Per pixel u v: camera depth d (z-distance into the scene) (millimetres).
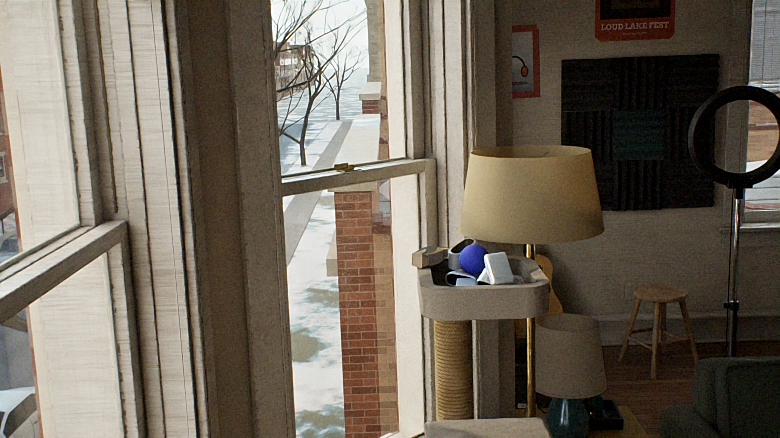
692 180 5218
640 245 5331
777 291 5393
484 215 2118
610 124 5155
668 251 5340
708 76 5102
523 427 1887
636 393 4665
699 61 5102
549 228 2062
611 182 5209
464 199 2212
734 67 5119
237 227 1846
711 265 5359
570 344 2618
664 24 5087
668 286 5054
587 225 2103
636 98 5124
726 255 5348
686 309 4922
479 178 2136
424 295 1871
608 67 5114
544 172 2060
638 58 5093
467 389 2054
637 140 5173
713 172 3347
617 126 5176
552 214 2063
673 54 5121
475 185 2149
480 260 1974
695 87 5127
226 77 1787
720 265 5359
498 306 1845
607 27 5087
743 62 5114
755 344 5369
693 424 2847
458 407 2050
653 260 5349
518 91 5150
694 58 5084
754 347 5317
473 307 1845
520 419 1934
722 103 3300
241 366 1893
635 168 5202
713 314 5405
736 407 2792
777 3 5093
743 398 2783
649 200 5239
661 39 5104
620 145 5190
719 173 3345
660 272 5364
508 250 2543
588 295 5387
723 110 5184
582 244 5327
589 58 5120
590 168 2135
